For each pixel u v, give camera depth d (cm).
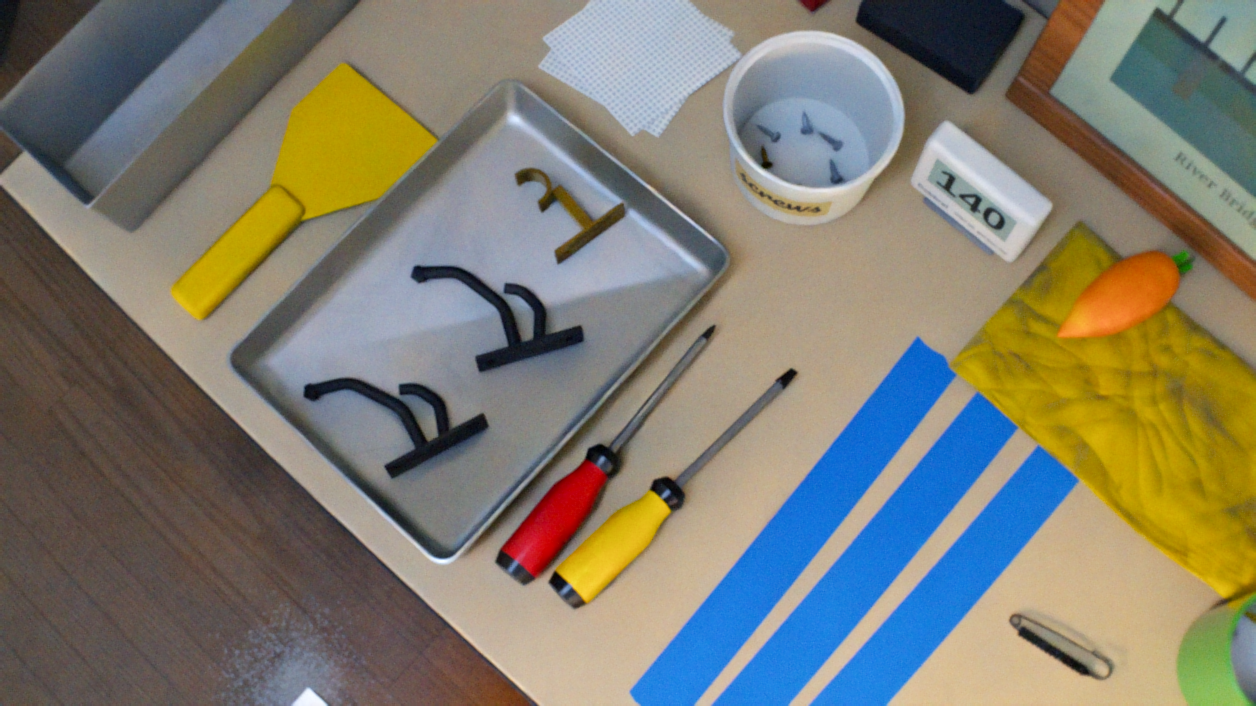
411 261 95.2
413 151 97.0
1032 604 88.6
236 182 97.3
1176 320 94.0
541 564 87.4
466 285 94.7
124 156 97.9
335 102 98.2
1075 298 94.5
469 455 91.2
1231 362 93.1
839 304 94.6
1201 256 95.8
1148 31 87.0
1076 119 95.7
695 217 96.5
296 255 95.7
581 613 88.5
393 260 95.2
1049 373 92.9
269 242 94.5
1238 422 91.8
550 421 91.9
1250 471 90.8
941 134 90.5
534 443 91.5
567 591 86.4
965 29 98.2
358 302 94.3
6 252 175.4
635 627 88.3
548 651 87.8
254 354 92.1
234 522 165.1
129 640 160.7
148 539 164.4
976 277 95.2
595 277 94.8
